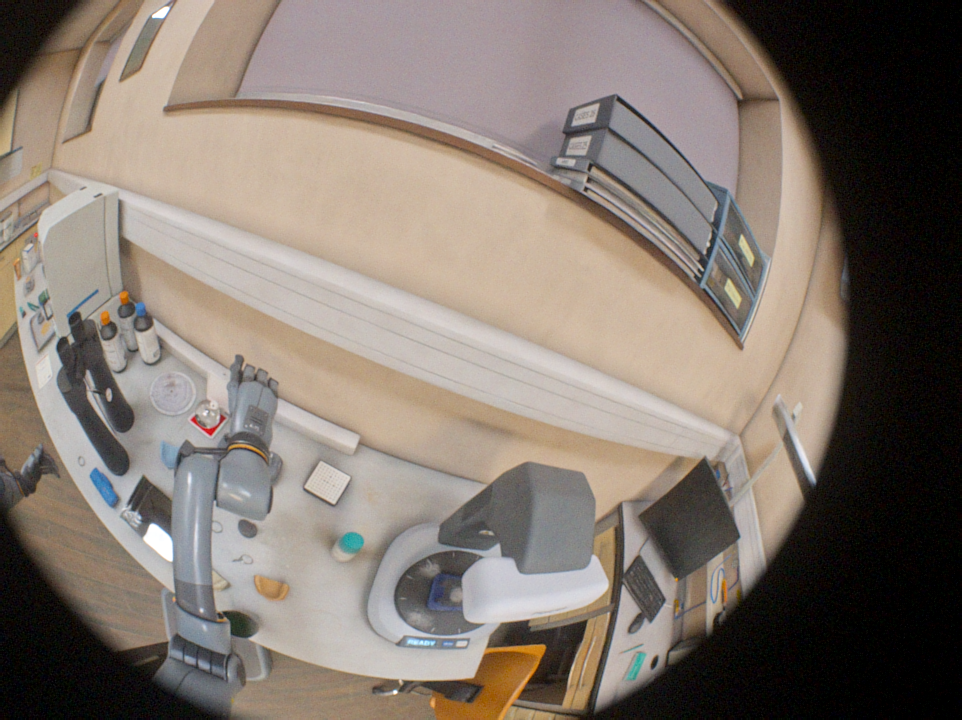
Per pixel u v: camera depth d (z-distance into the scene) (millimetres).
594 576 190
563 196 393
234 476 287
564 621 430
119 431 435
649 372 477
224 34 411
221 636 86
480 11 403
